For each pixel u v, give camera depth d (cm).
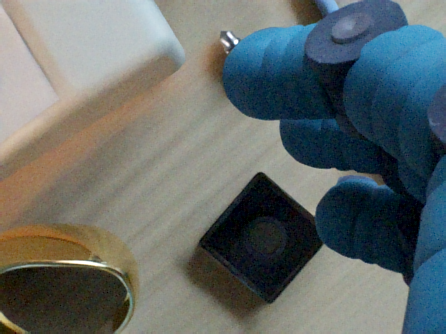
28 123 23.9
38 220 30.2
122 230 30.1
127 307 29.5
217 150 29.9
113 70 23.1
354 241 10.4
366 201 10.4
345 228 10.4
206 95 29.7
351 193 10.5
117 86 23.6
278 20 29.5
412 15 29.4
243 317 30.2
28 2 22.9
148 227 30.1
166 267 30.2
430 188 6.1
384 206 10.2
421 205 10.0
